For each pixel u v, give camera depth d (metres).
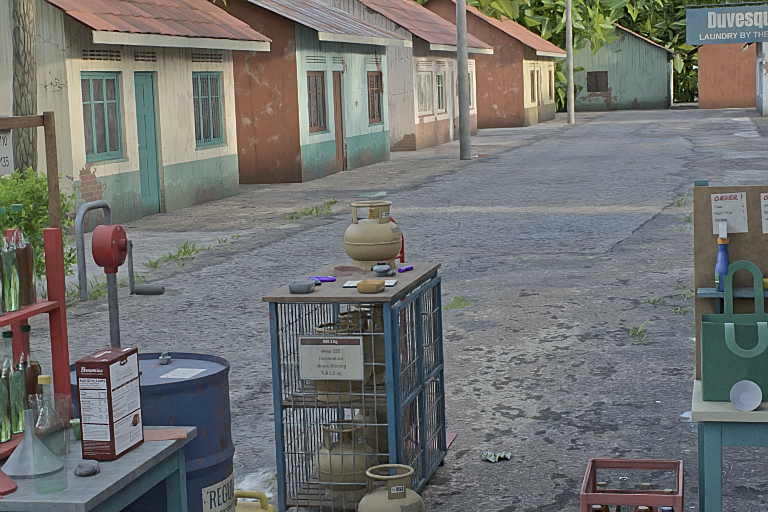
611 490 4.740
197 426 4.603
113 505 3.918
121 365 4.113
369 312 6.343
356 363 5.782
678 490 4.690
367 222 6.496
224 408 4.728
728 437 4.246
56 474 3.948
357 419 6.579
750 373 4.305
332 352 5.799
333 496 5.979
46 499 3.707
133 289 4.526
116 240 4.501
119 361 4.101
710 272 4.591
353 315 6.358
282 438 5.906
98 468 3.945
